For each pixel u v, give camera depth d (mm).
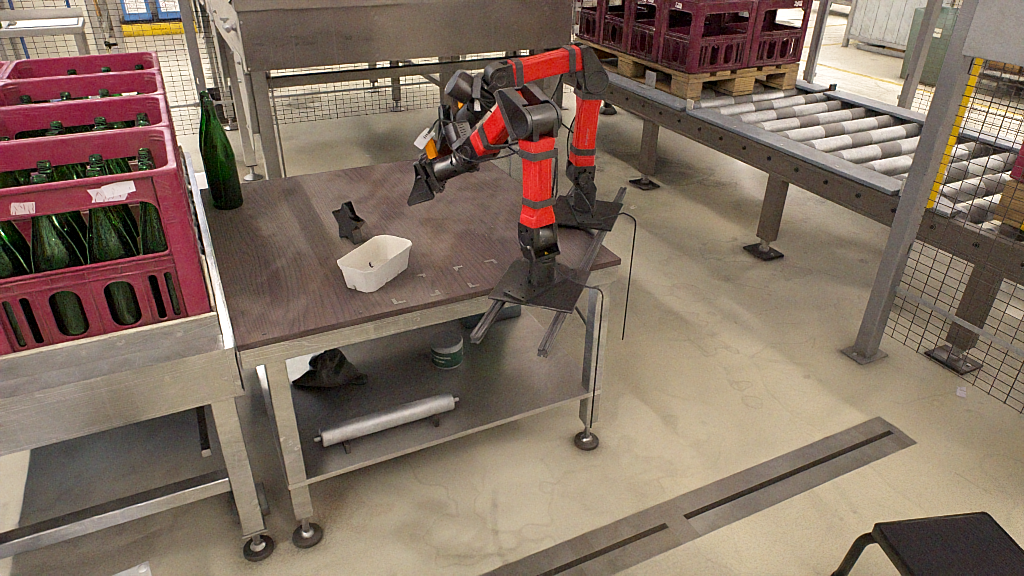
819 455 2074
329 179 2245
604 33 4278
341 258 1623
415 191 1741
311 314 1523
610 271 1787
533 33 2987
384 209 2037
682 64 3683
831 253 3264
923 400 2309
